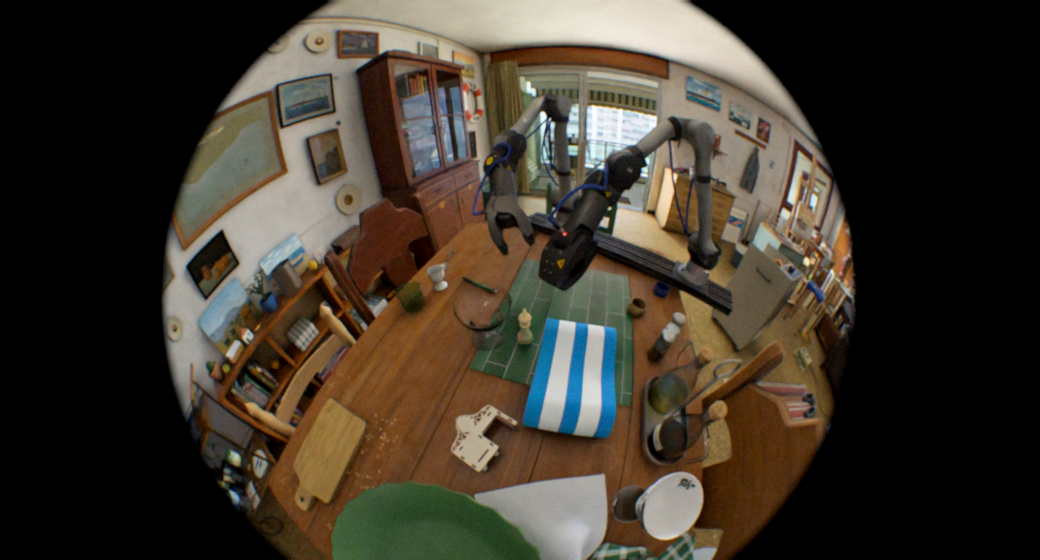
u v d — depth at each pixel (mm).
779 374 821
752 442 156
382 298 1536
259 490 317
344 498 225
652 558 117
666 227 2453
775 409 138
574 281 445
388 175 1386
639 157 356
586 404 309
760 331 932
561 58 1762
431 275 603
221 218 415
